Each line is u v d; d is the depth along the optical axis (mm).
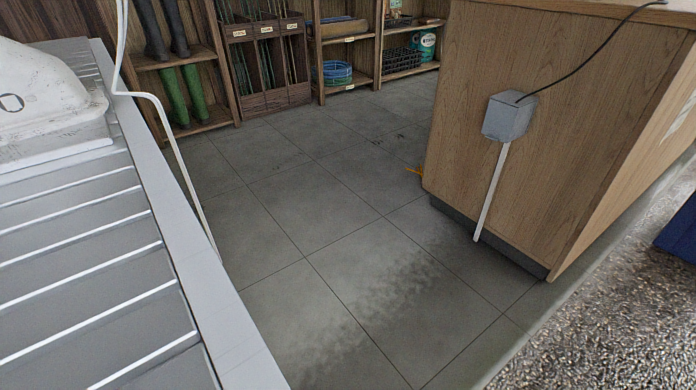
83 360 181
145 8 1571
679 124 1069
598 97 776
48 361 181
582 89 797
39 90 387
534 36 841
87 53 757
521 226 1095
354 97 2555
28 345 188
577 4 735
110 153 374
